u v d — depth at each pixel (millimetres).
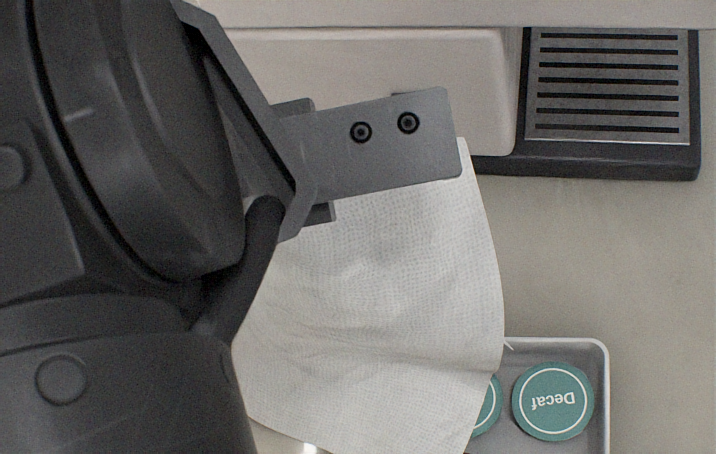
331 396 597
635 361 590
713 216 615
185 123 147
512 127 602
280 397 608
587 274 618
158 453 118
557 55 650
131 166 125
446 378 567
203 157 151
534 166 632
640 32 644
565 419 560
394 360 560
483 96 558
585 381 567
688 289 600
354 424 595
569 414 561
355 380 585
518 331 613
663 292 602
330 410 601
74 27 124
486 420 570
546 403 566
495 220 645
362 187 275
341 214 395
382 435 580
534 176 652
